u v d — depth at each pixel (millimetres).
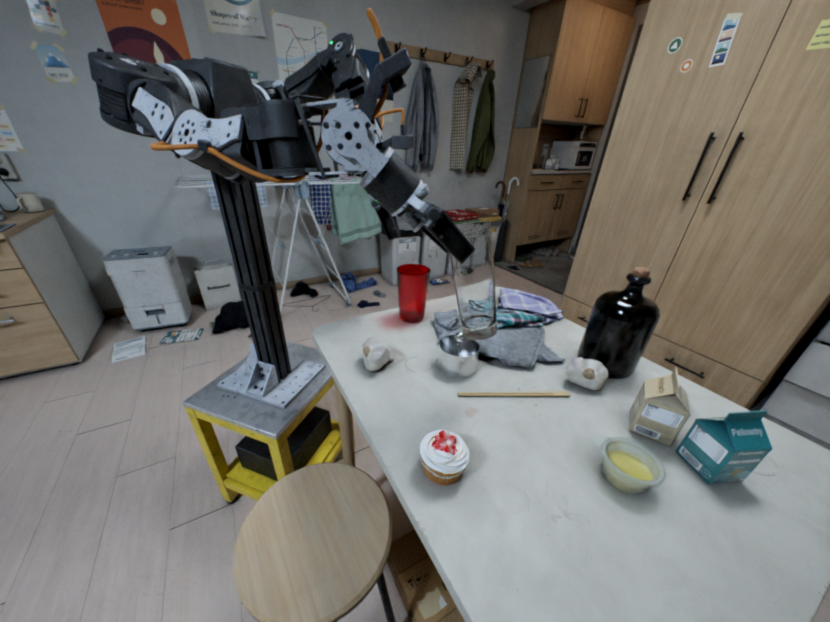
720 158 1326
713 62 1283
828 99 1071
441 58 2511
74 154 1795
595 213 1815
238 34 1906
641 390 517
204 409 857
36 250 1585
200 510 1084
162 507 1089
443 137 2824
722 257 1387
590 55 2779
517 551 355
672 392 457
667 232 1539
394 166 361
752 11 1170
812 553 363
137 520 1050
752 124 1229
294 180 394
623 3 2758
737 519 394
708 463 430
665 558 354
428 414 532
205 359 1820
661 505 407
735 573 343
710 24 1269
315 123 407
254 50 1971
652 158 1527
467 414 534
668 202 1510
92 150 1822
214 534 1019
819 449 492
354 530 622
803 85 1108
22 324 1539
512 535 370
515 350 664
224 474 1035
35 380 1626
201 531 1026
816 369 1295
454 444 427
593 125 3324
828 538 378
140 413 1453
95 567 933
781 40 1128
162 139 417
